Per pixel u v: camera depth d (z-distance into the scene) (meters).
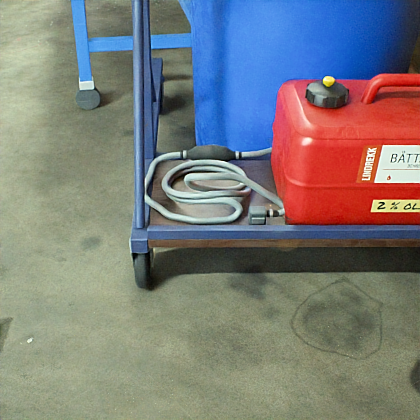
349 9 1.090
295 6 1.091
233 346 0.996
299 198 0.975
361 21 1.111
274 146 1.113
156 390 0.921
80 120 1.655
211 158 1.162
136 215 0.998
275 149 1.101
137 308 1.064
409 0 1.136
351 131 0.919
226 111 1.304
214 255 1.189
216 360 0.971
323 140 0.912
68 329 1.020
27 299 1.077
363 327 1.037
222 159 1.166
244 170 1.170
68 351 0.981
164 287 1.110
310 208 0.984
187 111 1.714
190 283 1.120
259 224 1.015
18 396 0.907
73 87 1.835
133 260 1.056
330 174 0.945
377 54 1.173
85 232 1.242
